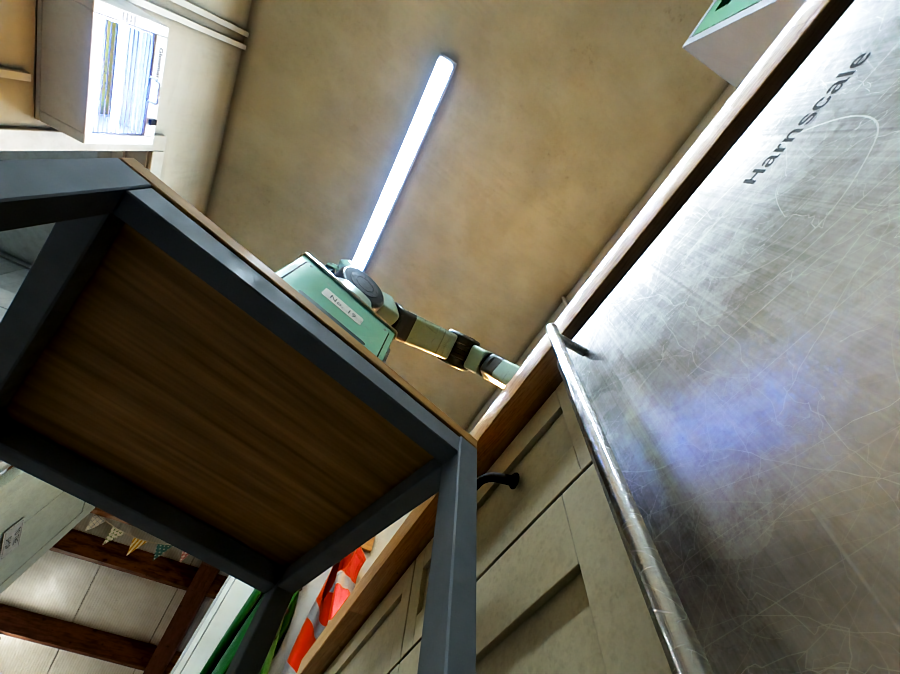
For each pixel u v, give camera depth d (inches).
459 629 11.60
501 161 73.38
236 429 19.11
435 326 38.05
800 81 12.16
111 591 226.48
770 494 7.28
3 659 231.03
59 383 18.29
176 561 225.09
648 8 63.01
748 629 6.67
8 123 41.86
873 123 9.22
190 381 17.92
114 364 17.68
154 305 16.25
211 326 16.57
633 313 13.87
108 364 17.69
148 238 13.77
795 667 5.98
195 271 14.23
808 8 13.69
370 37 66.22
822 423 7.09
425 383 97.20
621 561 11.37
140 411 18.84
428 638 11.64
